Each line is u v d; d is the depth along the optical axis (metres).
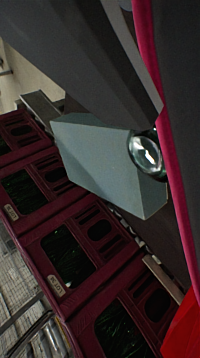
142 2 0.102
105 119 0.065
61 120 0.640
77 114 0.667
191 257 0.157
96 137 0.505
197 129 0.141
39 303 5.460
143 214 0.496
